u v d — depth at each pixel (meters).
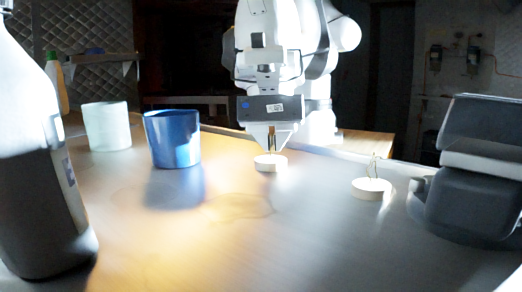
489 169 0.174
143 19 3.653
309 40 0.470
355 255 0.220
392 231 0.252
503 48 2.027
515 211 0.162
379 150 0.730
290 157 0.469
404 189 0.341
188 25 4.977
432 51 2.276
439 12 2.246
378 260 0.212
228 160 0.456
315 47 0.470
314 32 0.477
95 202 0.309
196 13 3.804
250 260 0.216
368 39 3.375
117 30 1.514
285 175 0.392
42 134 0.161
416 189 0.268
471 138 0.224
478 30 2.087
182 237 0.247
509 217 0.165
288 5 0.384
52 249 0.177
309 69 0.488
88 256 0.202
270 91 0.374
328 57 0.475
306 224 0.269
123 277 0.191
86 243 0.200
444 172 0.191
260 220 0.277
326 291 0.181
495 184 0.168
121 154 0.492
